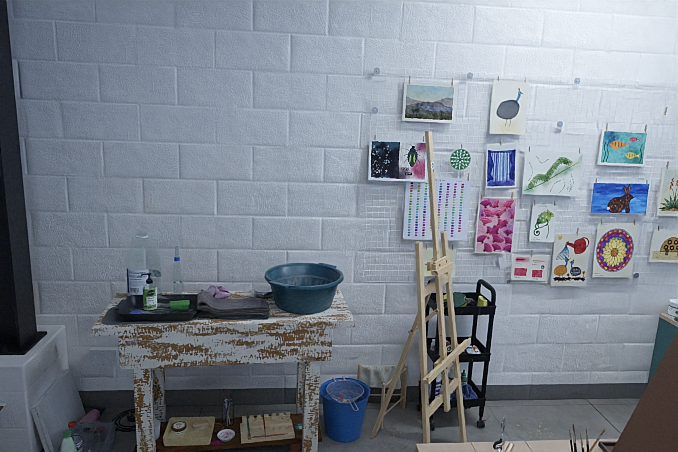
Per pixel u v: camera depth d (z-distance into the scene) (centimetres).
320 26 281.8
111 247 297.1
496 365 337.6
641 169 317.8
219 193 296.3
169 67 278.9
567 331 337.3
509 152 304.7
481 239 314.5
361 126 295.6
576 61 299.7
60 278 298.1
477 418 322.7
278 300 264.2
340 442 293.8
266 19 278.3
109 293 302.9
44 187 286.1
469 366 327.6
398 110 295.8
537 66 298.1
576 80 299.1
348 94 291.2
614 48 299.7
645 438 121.9
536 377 342.4
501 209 312.0
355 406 286.9
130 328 239.1
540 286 328.5
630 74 304.4
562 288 330.3
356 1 280.9
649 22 298.6
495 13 289.2
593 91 302.0
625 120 307.8
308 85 288.1
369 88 291.6
